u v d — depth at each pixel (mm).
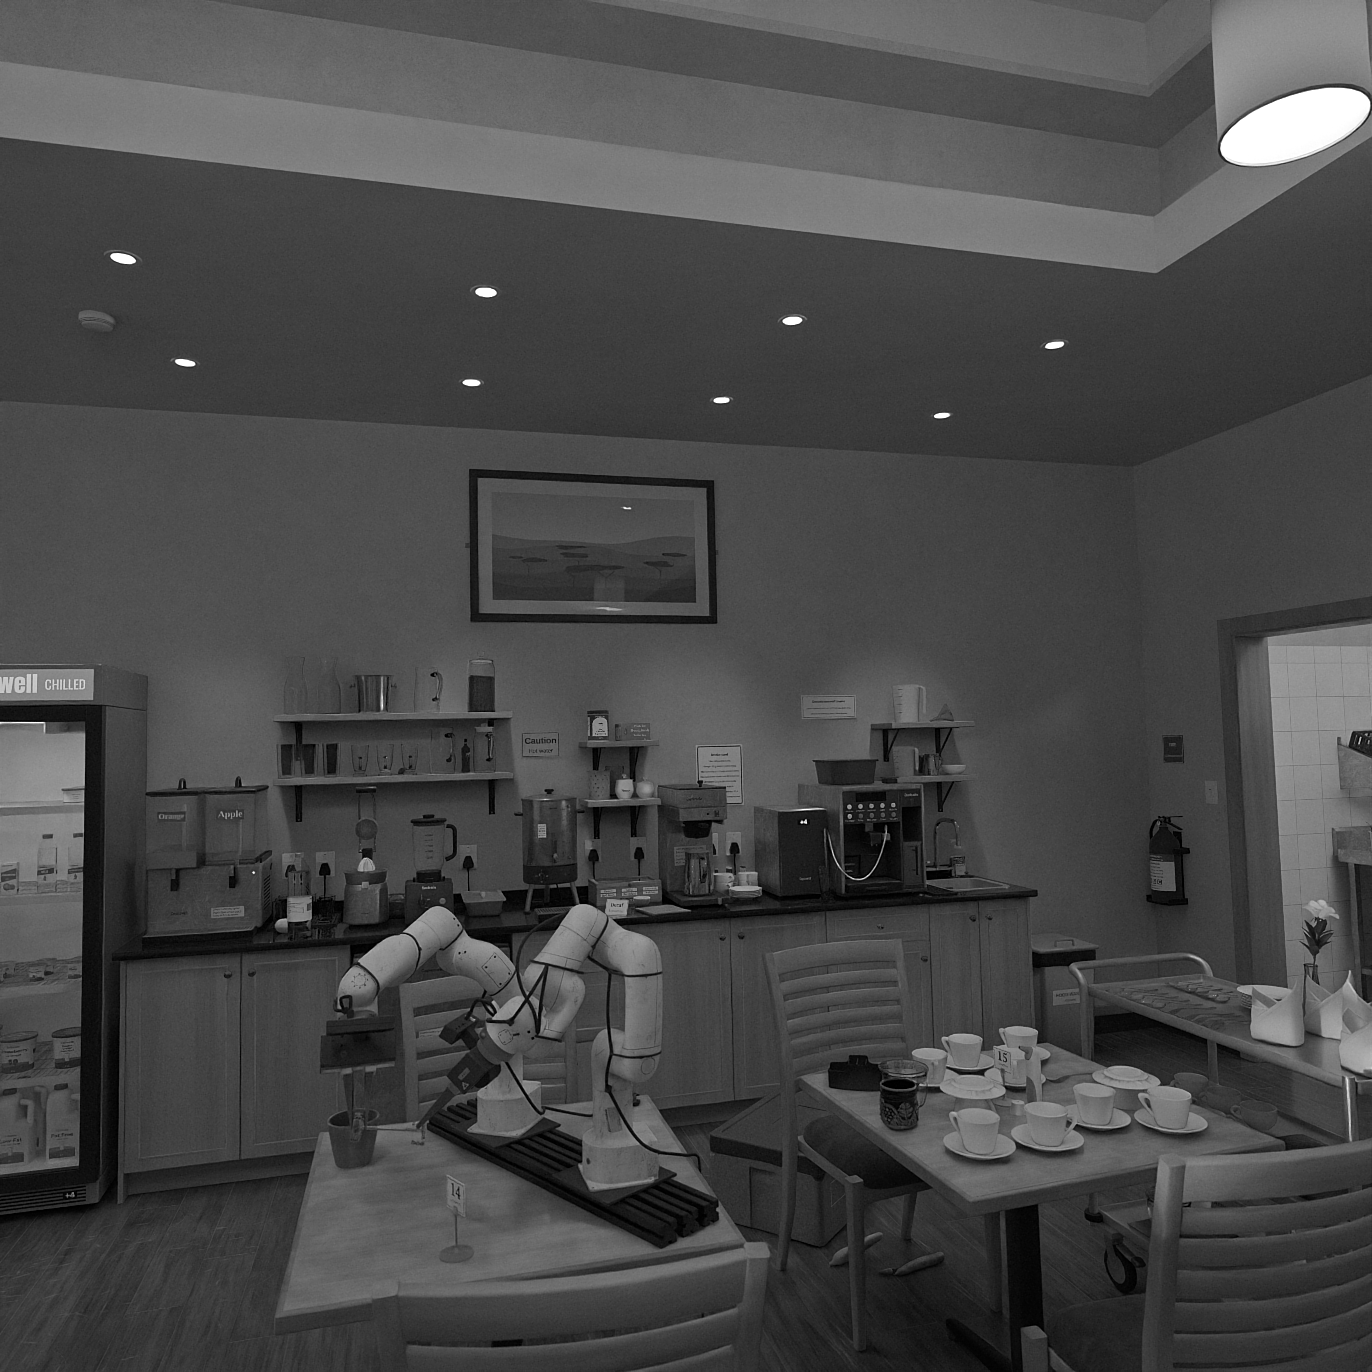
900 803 4579
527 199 2765
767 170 2956
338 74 2948
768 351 3890
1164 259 3259
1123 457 5513
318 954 3858
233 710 4410
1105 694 5570
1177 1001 2896
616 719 4849
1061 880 5423
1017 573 5475
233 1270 3149
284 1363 2667
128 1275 3133
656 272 3213
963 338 3804
